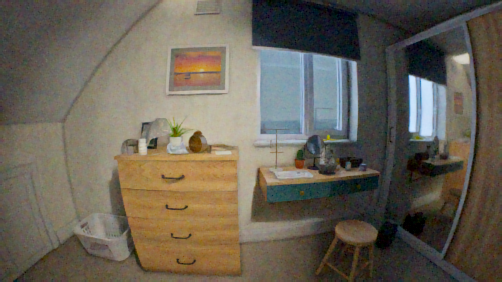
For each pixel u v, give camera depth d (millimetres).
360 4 1327
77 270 797
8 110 550
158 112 1344
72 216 1229
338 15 1426
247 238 1546
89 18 782
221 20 1321
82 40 864
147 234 986
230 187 1020
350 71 1623
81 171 1285
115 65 1238
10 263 402
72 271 765
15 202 609
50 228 903
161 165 955
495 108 547
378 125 1617
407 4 1106
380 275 962
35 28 465
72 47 823
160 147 1305
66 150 1237
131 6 1021
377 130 1621
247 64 1394
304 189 1167
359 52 1487
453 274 674
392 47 1416
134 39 1235
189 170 979
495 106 545
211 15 1304
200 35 1315
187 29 1293
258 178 1511
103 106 1263
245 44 1372
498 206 491
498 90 508
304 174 1261
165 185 970
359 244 859
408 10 1187
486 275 421
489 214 545
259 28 1352
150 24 1239
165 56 1298
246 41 1370
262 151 1489
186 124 1386
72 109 1209
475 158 710
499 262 367
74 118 1223
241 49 1373
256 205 1537
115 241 1002
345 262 1187
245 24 1351
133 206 955
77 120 1231
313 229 1627
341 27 1440
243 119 1441
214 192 1011
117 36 1154
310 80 1610
